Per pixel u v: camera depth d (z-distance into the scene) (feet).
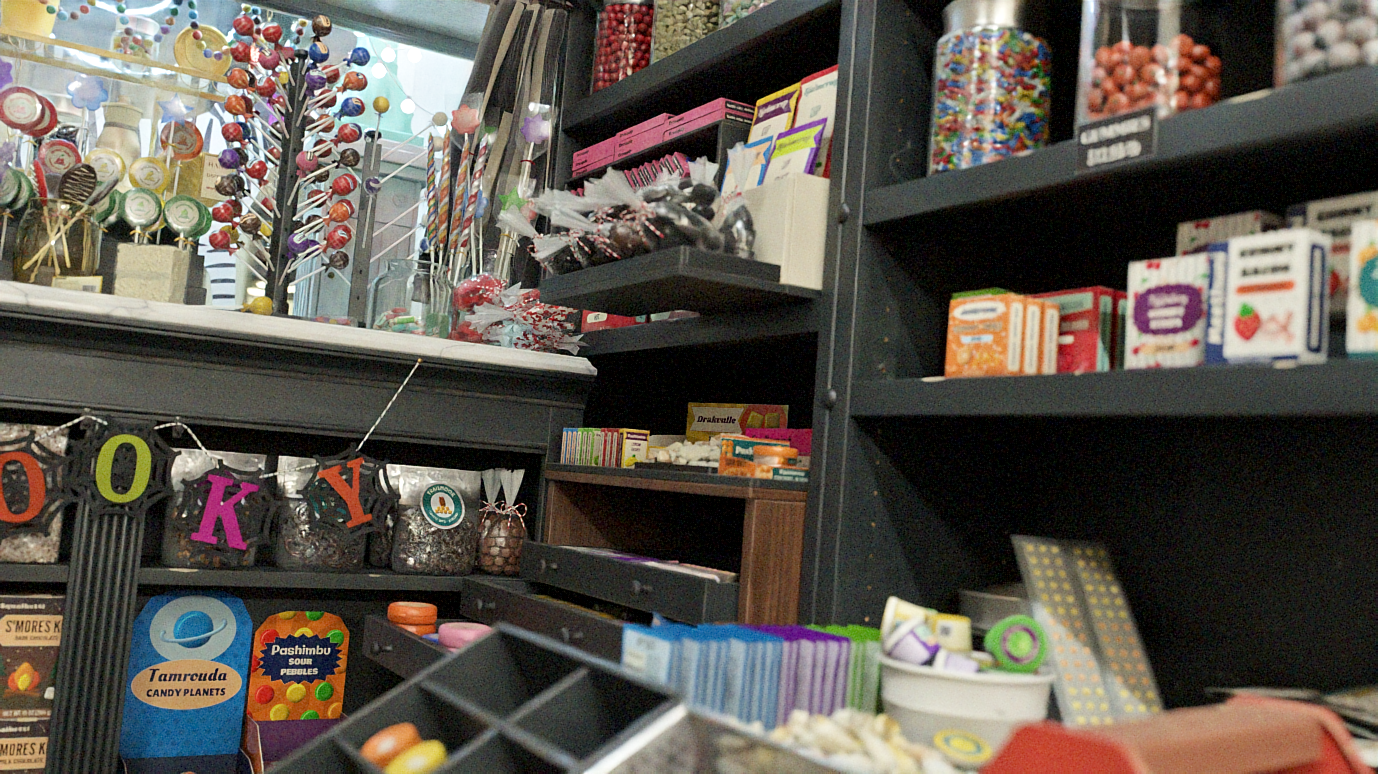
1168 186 3.980
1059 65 5.245
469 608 5.832
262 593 6.363
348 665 6.579
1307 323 3.120
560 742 2.740
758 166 5.329
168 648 6.064
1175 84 3.700
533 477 6.835
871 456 4.648
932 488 4.800
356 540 6.054
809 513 4.721
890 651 3.425
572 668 2.866
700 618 4.617
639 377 7.465
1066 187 3.868
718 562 6.638
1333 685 3.935
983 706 3.282
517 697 3.250
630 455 5.718
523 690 3.260
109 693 5.324
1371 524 3.888
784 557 4.714
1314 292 3.139
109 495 5.300
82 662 5.270
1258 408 3.152
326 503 5.728
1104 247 4.937
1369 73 2.996
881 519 4.663
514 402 6.336
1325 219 3.425
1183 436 4.520
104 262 6.202
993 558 4.956
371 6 7.540
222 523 5.526
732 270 4.671
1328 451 4.037
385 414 5.986
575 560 5.580
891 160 4.745
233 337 5.521
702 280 4.641
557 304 5.645
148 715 6.008
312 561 5.948
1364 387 2.920
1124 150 3.606
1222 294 3.313
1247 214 3.639
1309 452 4.093
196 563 5.812
